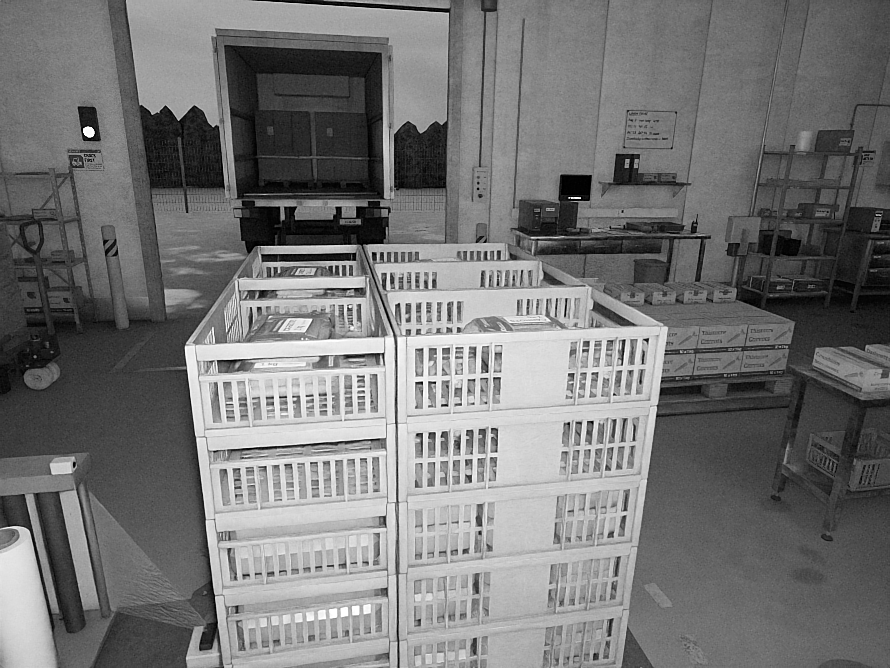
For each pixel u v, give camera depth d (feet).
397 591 4.541
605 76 20.471
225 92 26.534
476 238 20.276
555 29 19.695
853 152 23.177
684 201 22.436
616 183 20.885
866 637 7.319
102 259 19.162
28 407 13.214
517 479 4.387
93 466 10.857
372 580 4.375
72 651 6.449
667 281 22.970
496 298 5.238
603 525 4.774
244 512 4.015
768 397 14.141
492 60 19.610
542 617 4.803
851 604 7.853
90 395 13.902
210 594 7.532
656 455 11.629
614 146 21.276
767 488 10.550
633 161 20.822
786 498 10.253
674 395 13.972
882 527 9.499
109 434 12.059
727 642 7.205
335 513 4.155
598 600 4.903
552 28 19.668
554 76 20.144
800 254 22.947
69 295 18.178
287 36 26.337
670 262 22.749
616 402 4.333
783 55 21.459
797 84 21.894
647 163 21.704
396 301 5.072
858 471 9.004
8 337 14.008
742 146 22.215
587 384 4.261
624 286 15.541
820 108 22.355
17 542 5.615
